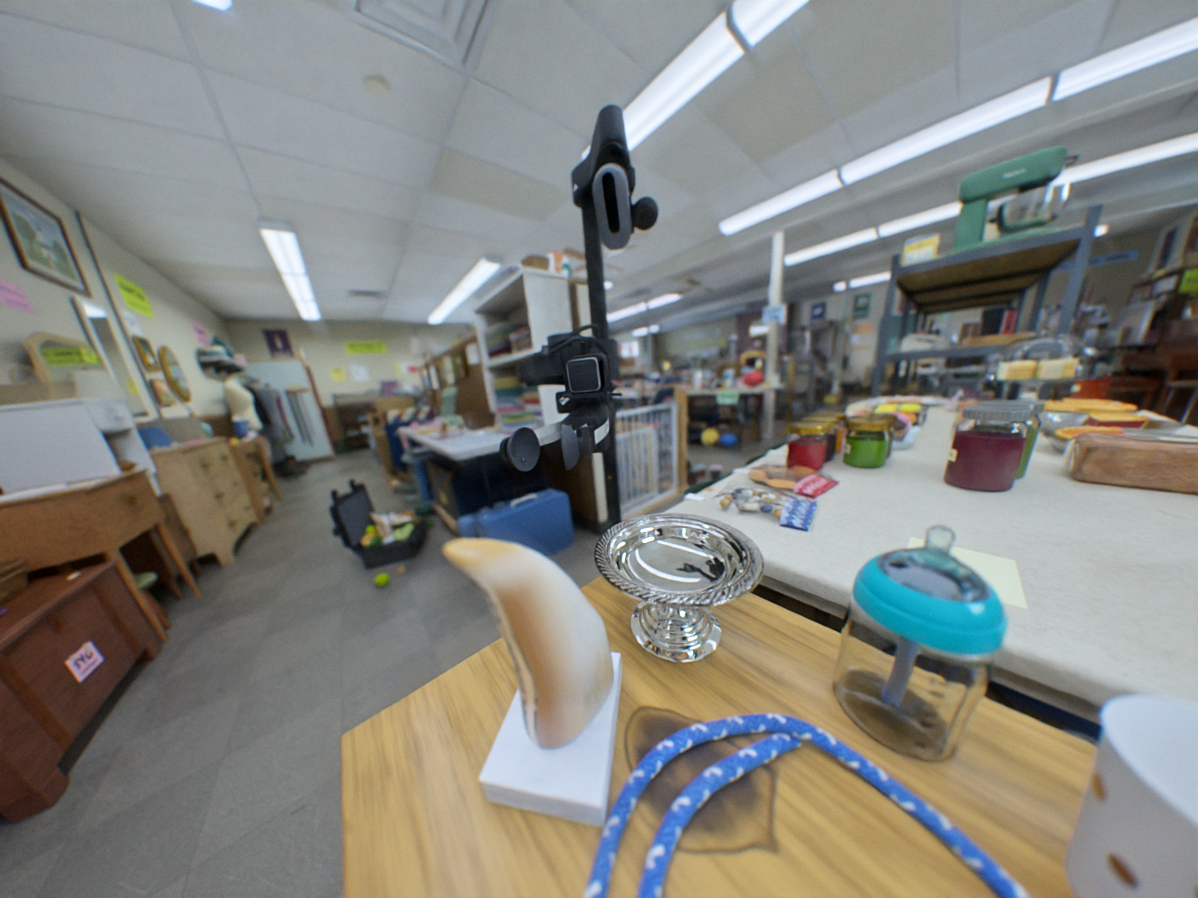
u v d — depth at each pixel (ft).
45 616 2.752
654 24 4.786
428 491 8.742
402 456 10.016
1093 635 0.726
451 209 9.322
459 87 5.514
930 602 0.519
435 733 0.730
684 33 4.961
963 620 0.494
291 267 11.116
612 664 0.743
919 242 4.671
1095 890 0.376
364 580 5.506
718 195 10.004
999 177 4.000
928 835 0.489
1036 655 0.706
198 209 7.702
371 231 9.984
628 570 0.965
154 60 4.230
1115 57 5.354
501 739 0.643
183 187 6.867
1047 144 8.233
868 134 7.637
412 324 23.142
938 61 5.677
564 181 8.595
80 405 4.315
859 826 0.511
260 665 3.780
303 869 2.000
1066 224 12.832
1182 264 11.276
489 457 7.031
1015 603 0.850
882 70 5.846
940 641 0.508
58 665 2.774
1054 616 0.794
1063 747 0.573
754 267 17.703
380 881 0.495
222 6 3.599
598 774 0.569
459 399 11.514
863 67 5.768
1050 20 4.878
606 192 1.703
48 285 5.715
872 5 4.662
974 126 7.094
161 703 3.310
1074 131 7.712
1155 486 1.354
